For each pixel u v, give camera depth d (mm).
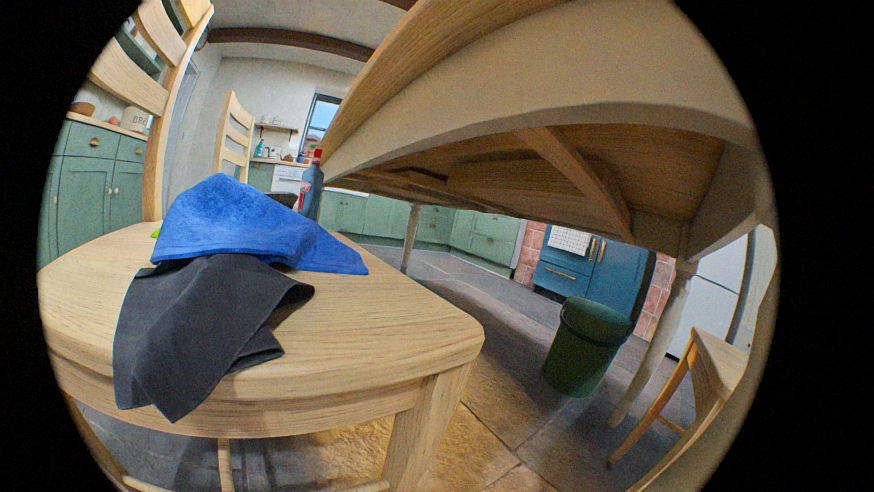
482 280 2313
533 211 722
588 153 323
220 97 1854
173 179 1666
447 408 154
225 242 137
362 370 93
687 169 148
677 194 235
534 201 533
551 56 92
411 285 215
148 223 211
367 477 324
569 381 639
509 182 480
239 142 831
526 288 2327
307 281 170
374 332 120
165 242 107
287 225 203
